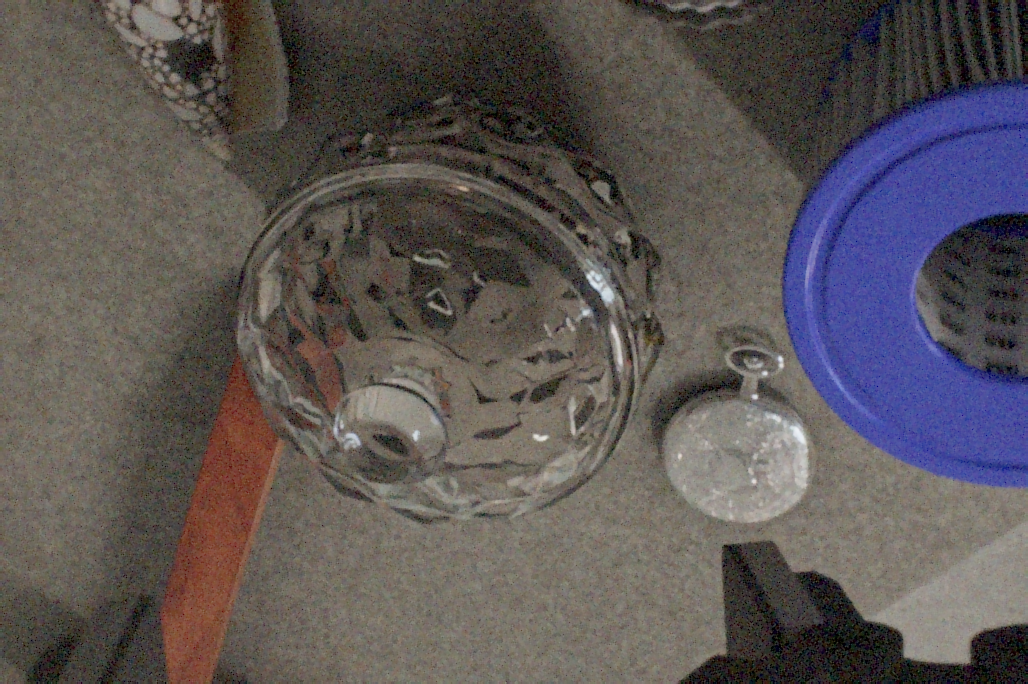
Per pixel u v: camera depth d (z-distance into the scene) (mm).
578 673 610
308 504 598
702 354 530
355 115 515
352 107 513
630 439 553
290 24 504
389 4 494
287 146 526
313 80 512
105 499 618
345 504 594
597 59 488
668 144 496
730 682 179
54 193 554
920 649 1724
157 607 242
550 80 494
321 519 600
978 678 194
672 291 521
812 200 406
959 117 387
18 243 568
